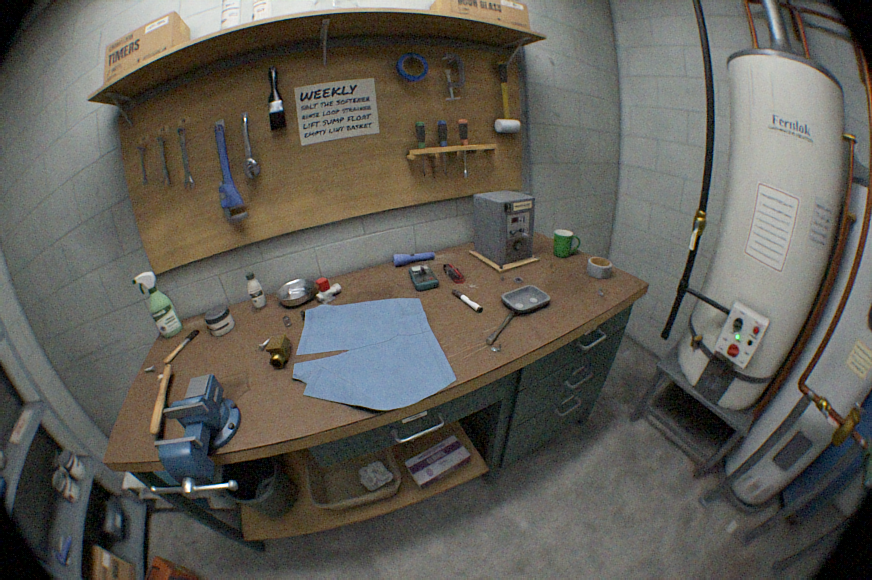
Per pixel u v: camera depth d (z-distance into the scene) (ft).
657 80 3.357
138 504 1.855
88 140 1.292
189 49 1.318
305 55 2.259
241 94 2.155
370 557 2.479
